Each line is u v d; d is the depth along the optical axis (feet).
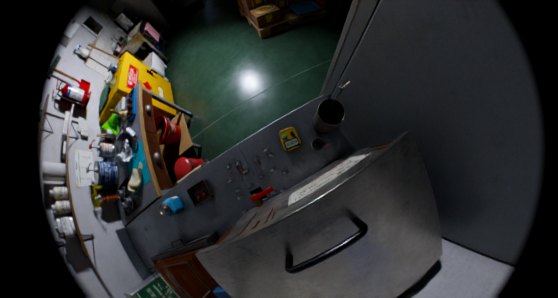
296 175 1.723
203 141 4.469
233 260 0.623
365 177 0.668
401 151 0.678
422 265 0.571
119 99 1.954
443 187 0.806
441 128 0.680
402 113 1.022
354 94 1.568
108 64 1.883
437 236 0.597
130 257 1.244
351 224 0.641
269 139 1.776
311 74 4.675
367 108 1.485
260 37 4.934
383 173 0.667
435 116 0.696
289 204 0.929
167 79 4.750
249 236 0.642
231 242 0.637
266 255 0.628
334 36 4.901
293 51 4.807
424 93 0.704
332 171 1.175
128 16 1.882
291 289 0.596
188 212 1.675
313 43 4.850
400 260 0.595
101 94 1.618
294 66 4.722
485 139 0.325
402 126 1.097
